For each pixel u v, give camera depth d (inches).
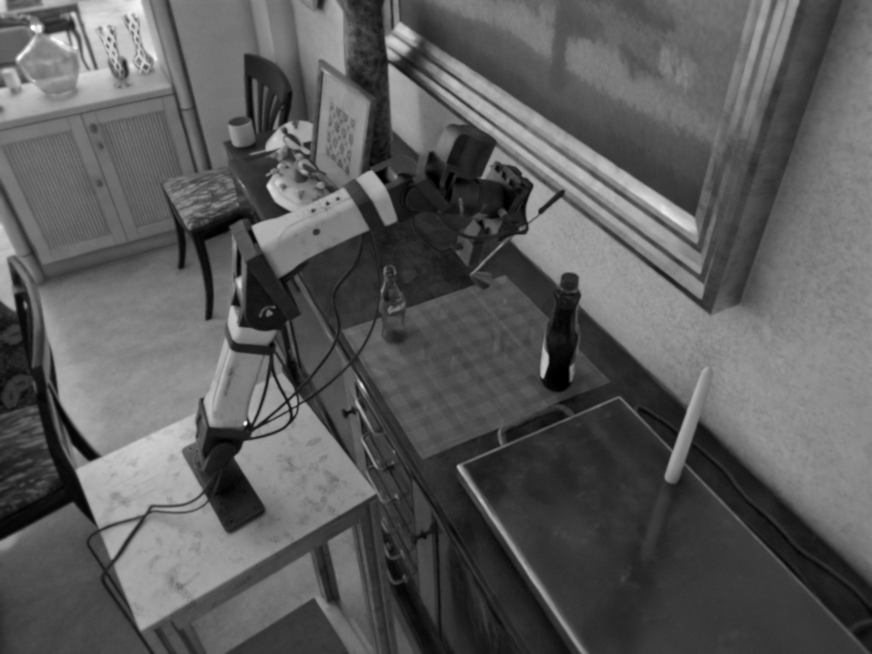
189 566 40.67
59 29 194.76
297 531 42.28
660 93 40.98
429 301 59.05
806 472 41.18
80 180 119.15
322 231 35.56
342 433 80.02
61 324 117.39
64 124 112.53
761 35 32.88
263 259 34.18
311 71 108.26
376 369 53.01
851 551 39.89
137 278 126.73
